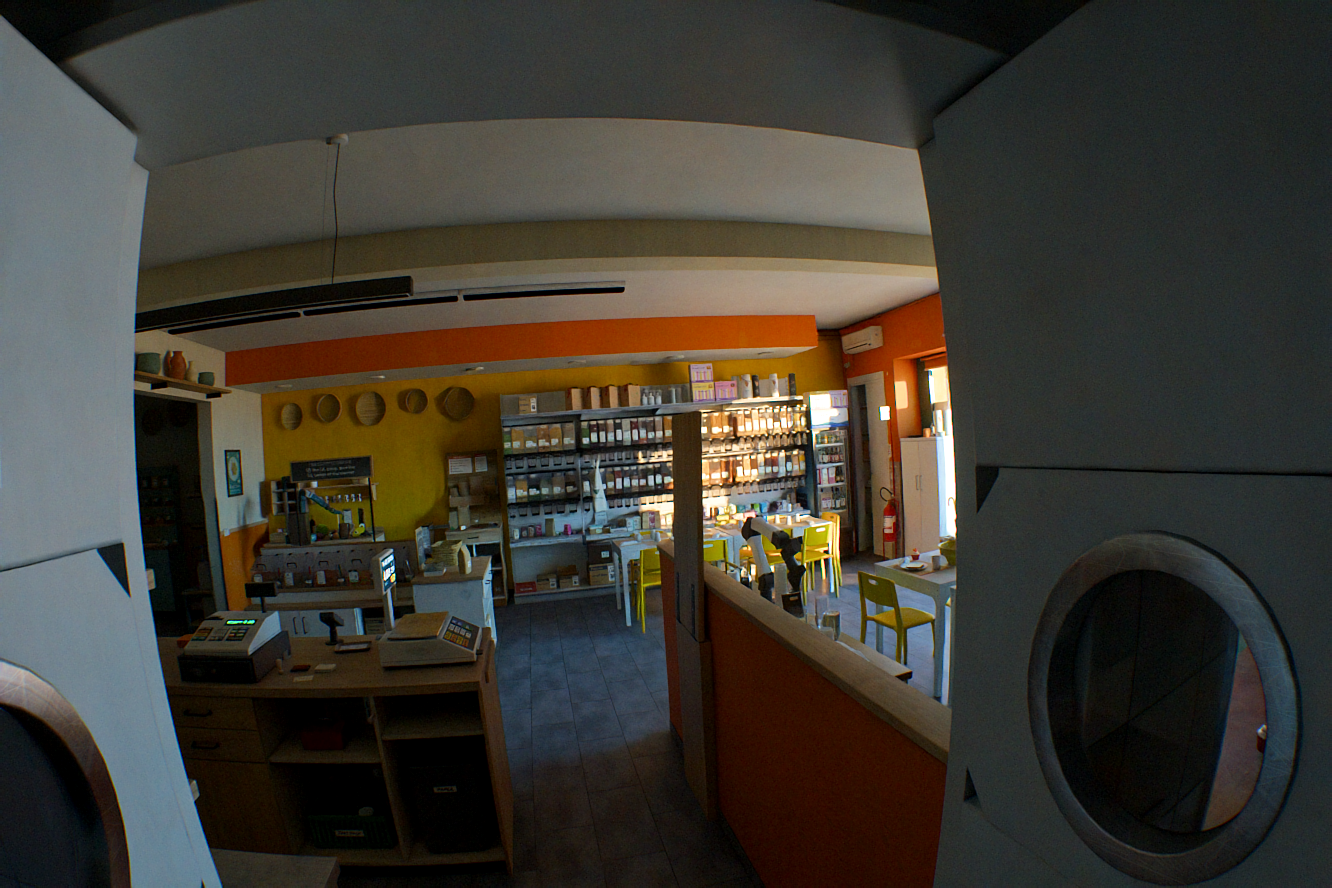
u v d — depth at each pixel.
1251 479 0.263
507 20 0.406
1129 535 0.371
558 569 7.258
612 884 2.104
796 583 2.701
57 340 0.310
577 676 4.548
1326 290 0.195
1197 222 0.287
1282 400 0.236
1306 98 0.178
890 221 3.836
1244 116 0.228
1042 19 0.479
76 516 0.329
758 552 2.962
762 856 1.957
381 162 2.455
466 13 0.388
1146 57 0.295
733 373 8.060
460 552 4.503
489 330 6.394
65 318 0.319
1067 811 0.409
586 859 2.281
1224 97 0.240
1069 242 0.416
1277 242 0.226
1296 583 0.223
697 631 2.533
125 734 0.345
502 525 7.377
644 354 6.936
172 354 4.562
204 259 3.040
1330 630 0.193
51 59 0.262
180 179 2.078
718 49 0.472
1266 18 0.187
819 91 0.544
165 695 0.469
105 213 0.362
